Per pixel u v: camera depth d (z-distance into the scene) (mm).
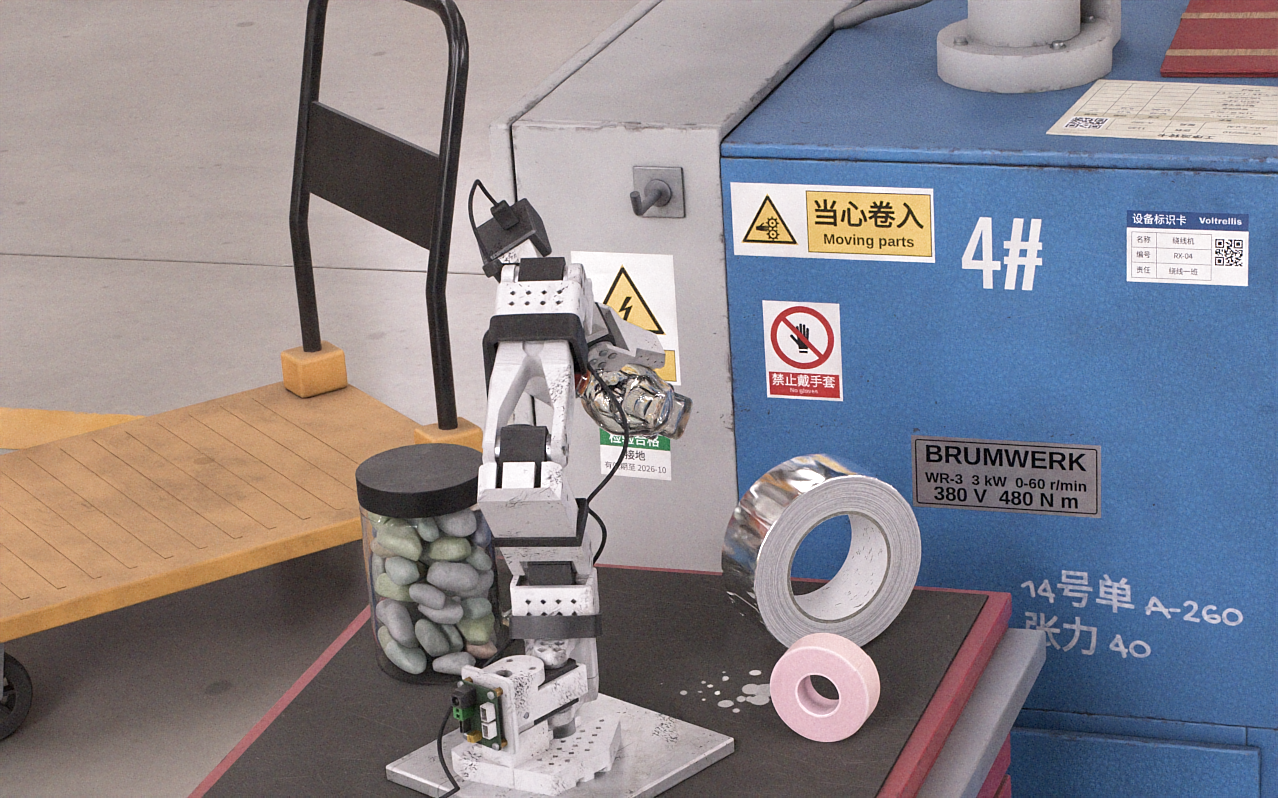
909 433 2617
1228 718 2636
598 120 2604
